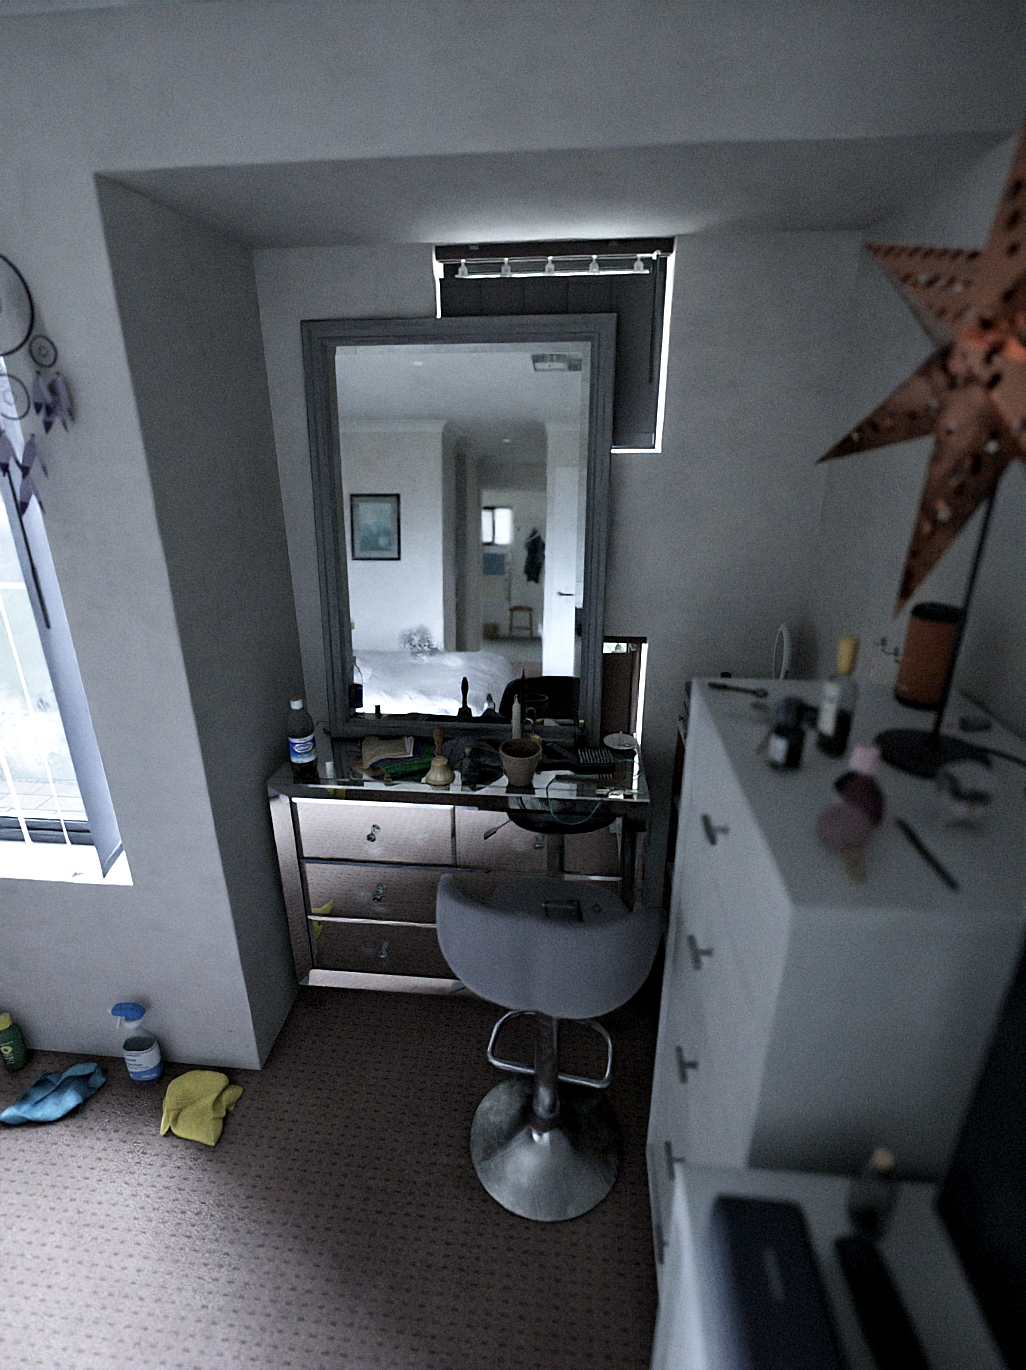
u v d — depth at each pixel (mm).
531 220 1505
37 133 1155
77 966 1859
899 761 887
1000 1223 555
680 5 1011
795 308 1670
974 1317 626
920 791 841
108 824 1769
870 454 1533
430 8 1042
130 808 1648
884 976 668
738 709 1074
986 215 1112
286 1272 1474
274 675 1952
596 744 1994
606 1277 1462
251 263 1743
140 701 1537
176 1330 1380
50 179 1178
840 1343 558
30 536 1482
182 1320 1396
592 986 1259
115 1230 1552
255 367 1782
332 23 1061
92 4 1076
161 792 1621
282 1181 1651
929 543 846
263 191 1287
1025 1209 526
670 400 1772
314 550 2013
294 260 1743
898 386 916
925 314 814
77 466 1357
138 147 1148
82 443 1339
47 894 1775
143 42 1094
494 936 1270
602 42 1036
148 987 1860
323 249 1727
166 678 1509
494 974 1297
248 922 1832
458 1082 1894
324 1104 1836
